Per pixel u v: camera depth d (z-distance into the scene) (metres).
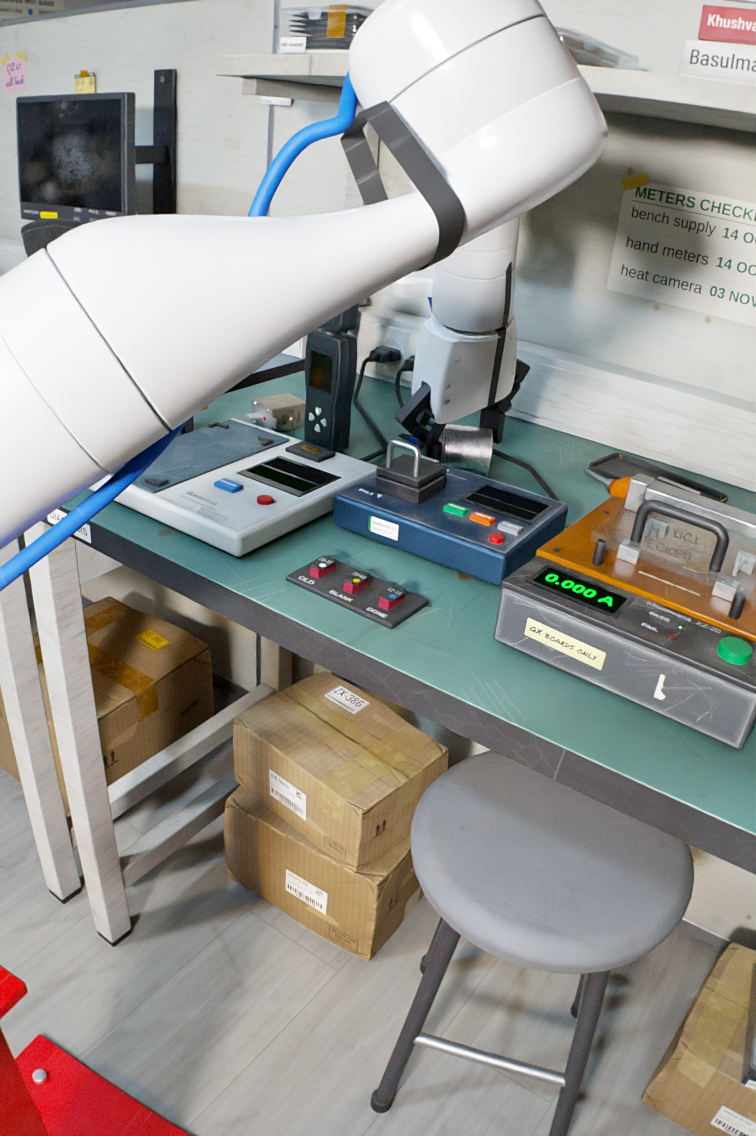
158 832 1.206
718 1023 0.958
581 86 0.320
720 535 0.537
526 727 0.526
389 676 0.578
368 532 0.724
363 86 0.330
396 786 1.093
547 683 0.569
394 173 1.084
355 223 0.316
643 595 0.574
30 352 0.284
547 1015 1.130
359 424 0.995
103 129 1.088
